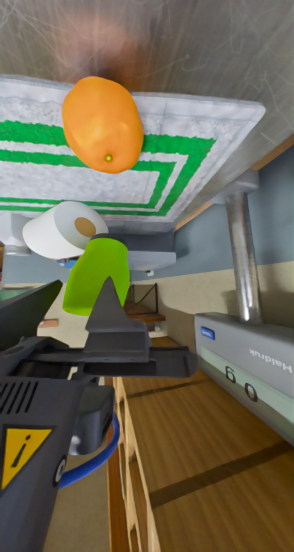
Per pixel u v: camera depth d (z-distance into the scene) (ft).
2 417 0.170
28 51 0.288
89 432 0.316
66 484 0.261
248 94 0.360
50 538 2.446
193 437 0.720
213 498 0.514
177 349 0.267
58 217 0.674
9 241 0.887
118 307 0.278
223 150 0.498
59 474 0.178
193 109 0.380
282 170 0.798
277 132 0.453
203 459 0.629
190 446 0.680
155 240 1.534
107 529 2.525
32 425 0.175
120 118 0.305
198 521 0.465
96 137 0.323
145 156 0.516
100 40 0.277
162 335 2.350
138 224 1.118
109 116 0.300
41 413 0.186
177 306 1.890
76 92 0.290
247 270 0.764
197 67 0.314
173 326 1.994
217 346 0.851
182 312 1.774
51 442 0.180
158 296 2.509
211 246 1.309
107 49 0.287
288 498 0.510
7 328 0.338
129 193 0.722
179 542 0.427
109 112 0.296
